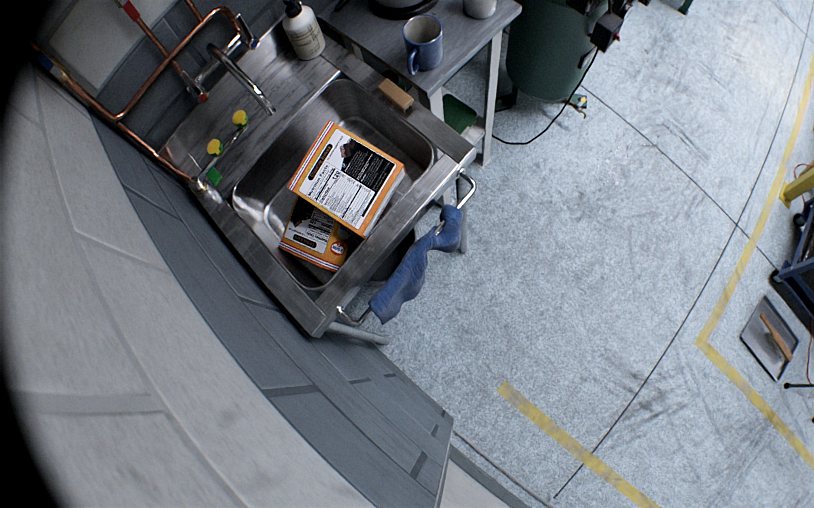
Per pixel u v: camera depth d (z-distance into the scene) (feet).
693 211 5.747
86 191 1.240
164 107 2.500
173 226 2.097
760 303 5.403
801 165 5.931
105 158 1.700
